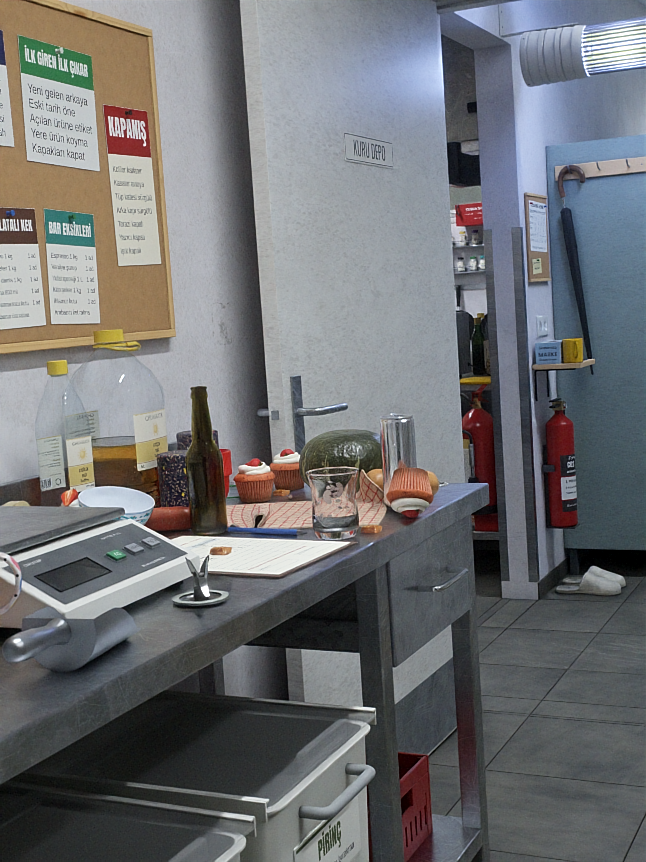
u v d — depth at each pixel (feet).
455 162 24.574
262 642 6.671
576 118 18.740
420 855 7.301
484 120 15.922
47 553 4.823
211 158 8.834
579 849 9.050
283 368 8.653
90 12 7.431
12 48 6.794
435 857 7.262
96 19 7.486
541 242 16.672
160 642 4.361
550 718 11.848
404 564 6.471
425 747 10.948
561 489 16.568
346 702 9.504
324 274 9.256
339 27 9.548
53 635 3.956
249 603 4.850
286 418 8.684
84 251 7.354
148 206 7.984
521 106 16.043
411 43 10.873
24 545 4.782
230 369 9.036
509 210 15.926
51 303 7.062
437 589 6.604
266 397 9.538
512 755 10.967
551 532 17.072
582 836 9.260
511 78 15.706
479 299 28.482
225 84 9.033
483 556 19.325
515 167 15.824
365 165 9.954
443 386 11.473
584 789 10.122
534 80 15.036
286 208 8.724
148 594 4.936
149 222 7.991
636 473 17.081
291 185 8.797
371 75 10.084
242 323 9.210
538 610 15.860
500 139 15.863
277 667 9.636
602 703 12.172
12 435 6.825
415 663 10.771
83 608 4.534
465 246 28.212
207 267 8.760
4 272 6.698
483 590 17.118
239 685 9.087
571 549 17.633
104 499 6.538
